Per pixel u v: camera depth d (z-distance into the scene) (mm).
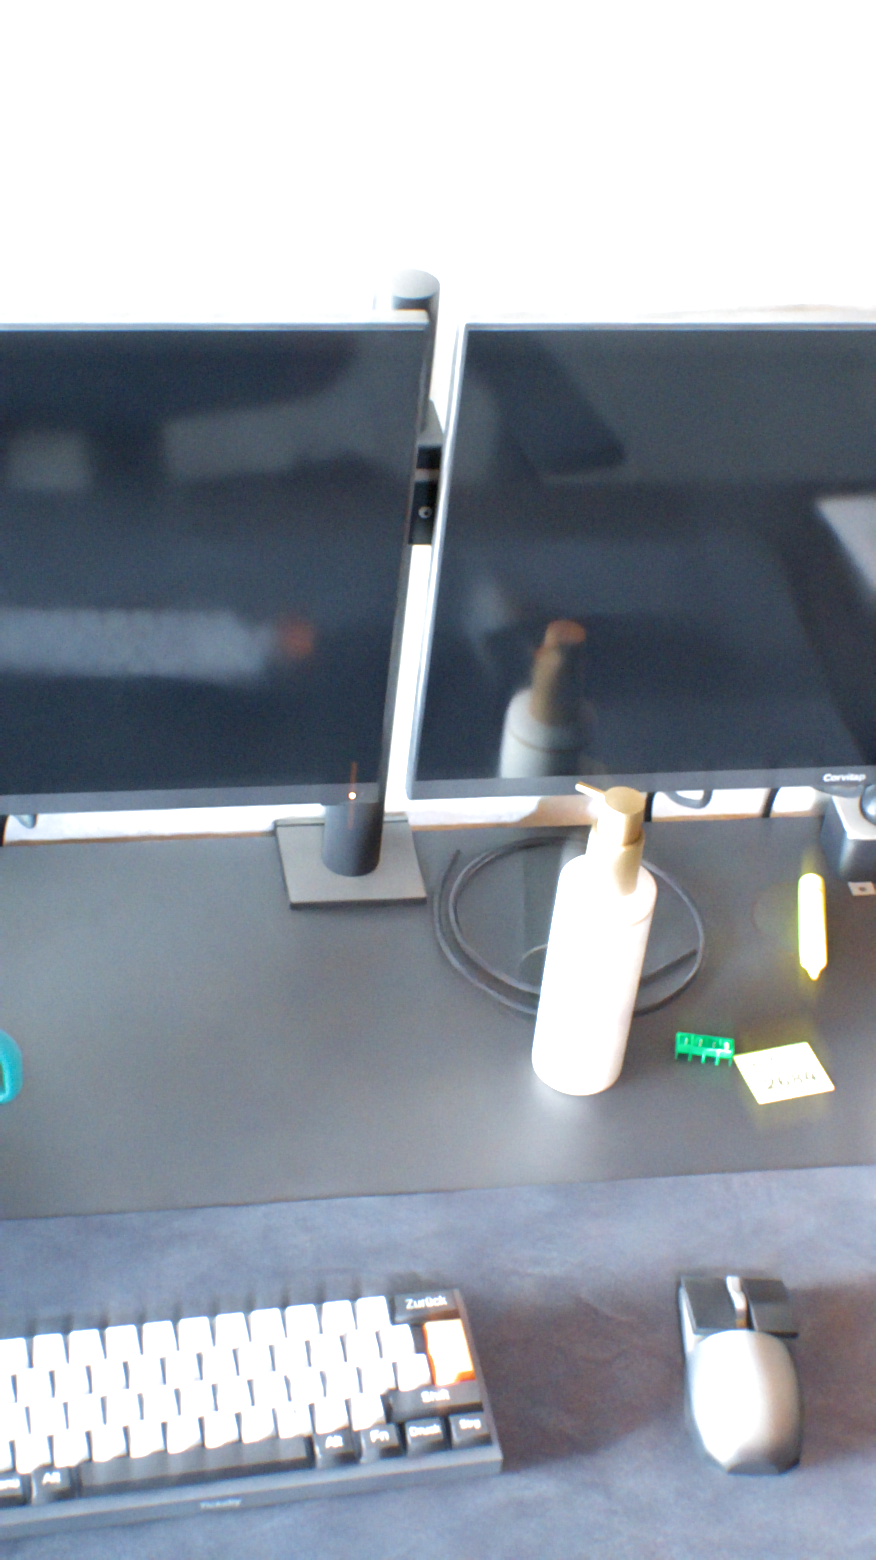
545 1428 1405
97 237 1492
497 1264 1488
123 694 1482
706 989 1684
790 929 1736
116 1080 1572
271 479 1408
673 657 1534
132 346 1343
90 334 1334
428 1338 1405
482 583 1476
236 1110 1563
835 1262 1515
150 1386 1368
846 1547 1366
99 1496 1327
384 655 1496
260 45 1427
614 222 1543
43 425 1363
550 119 1494
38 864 1712
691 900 1740
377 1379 1381
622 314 1391
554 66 1458
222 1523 1340
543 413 1411
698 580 1501
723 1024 1661
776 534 1490
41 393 1351
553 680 1529
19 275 1498
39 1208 1491
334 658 1492
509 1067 1613
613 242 1551
